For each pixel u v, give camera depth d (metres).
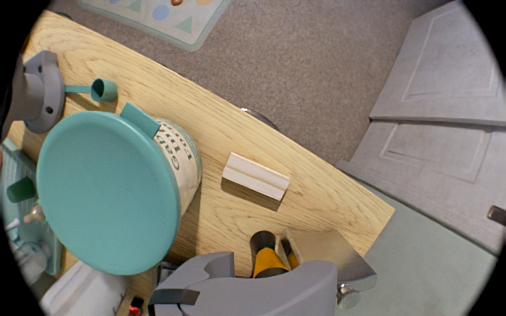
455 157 0.558
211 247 0.274
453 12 0.690
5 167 0.207
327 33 1.072
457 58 0.625
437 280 0.394
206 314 0.070
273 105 1.127
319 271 0.116
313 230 0.285
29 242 0.236
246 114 0.245
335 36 1.079
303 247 0.234
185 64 1.034
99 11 0.885
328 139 1.197
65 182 0.115
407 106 0.873
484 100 0.456
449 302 0.324
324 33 1.070
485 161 0.431
